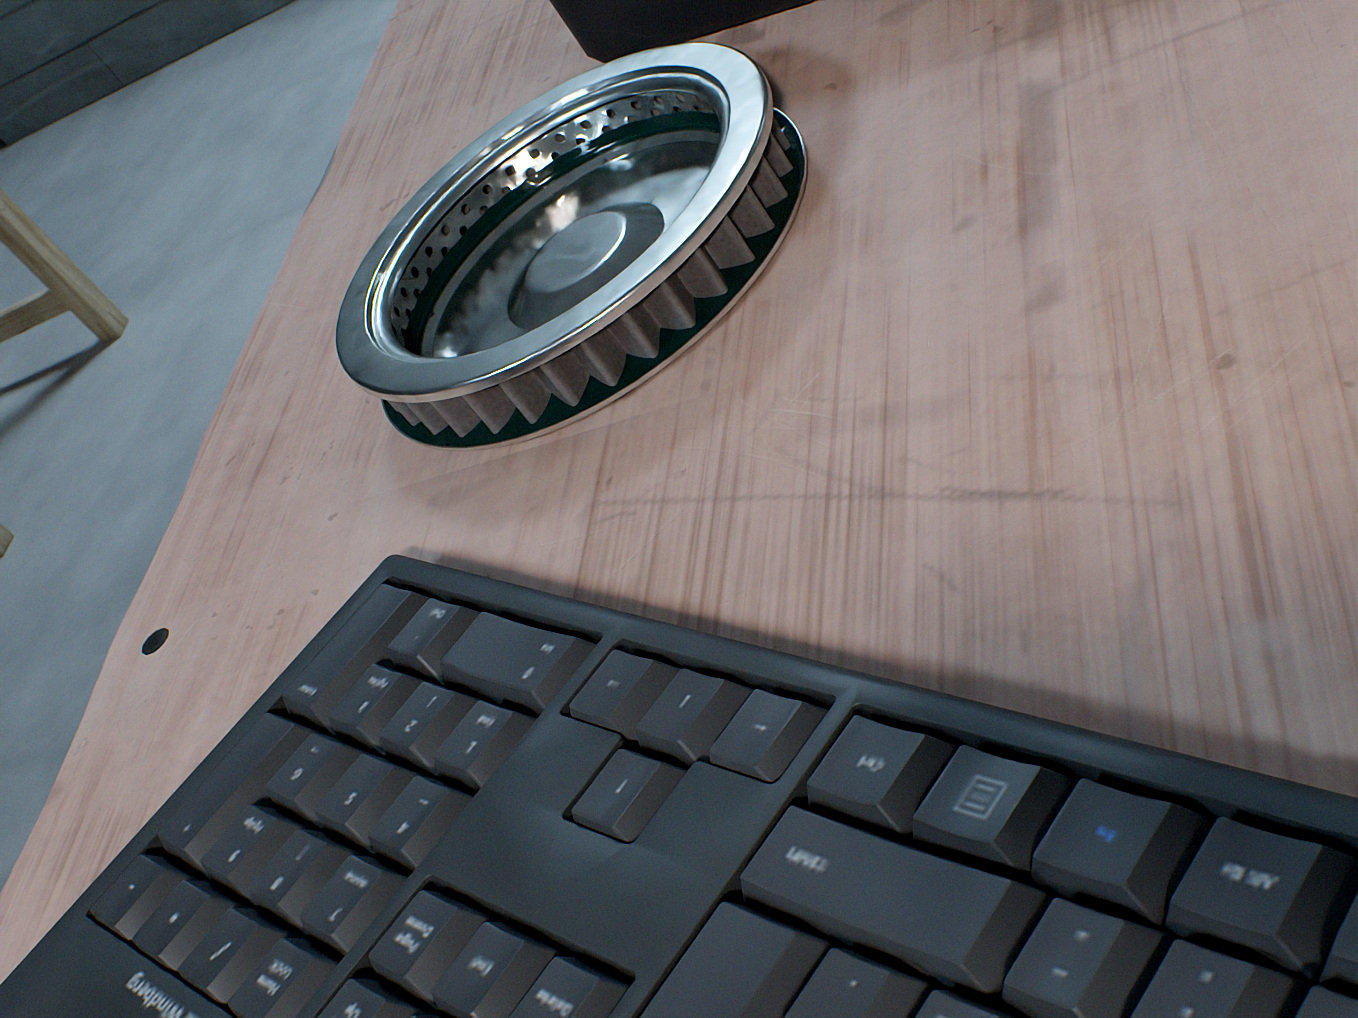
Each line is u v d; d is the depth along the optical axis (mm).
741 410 394
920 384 366
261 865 345
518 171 513
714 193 418
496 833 316
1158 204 365
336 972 309
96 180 3688
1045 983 236
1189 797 250
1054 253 373
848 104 464
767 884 273
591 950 283
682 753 309
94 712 453
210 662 440
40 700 2262
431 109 618
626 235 462
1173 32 406
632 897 287
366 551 437
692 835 291
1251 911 229
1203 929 234
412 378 434
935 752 279
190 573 477
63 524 2595
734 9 523
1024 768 265
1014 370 353
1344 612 272
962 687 302
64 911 399
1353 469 290
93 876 402
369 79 674
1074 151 394
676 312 419
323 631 396
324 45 3502
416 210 503
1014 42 441
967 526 329
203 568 475
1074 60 420
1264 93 372
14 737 2231
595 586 377
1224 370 322
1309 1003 215
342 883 324
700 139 488
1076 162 391
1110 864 245
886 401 368
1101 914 240
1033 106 416
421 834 324
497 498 422
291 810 357
